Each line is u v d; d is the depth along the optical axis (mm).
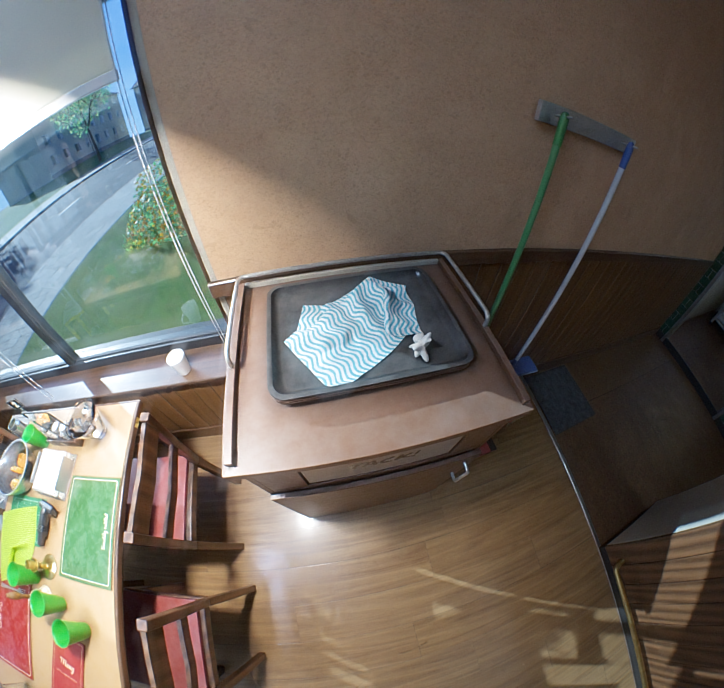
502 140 573
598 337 1683
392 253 822
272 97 429
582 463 1349
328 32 342
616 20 246
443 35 362
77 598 383
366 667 779
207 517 1209
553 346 1580
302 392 517
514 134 559
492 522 1204
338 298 706
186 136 439
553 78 424
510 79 439
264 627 885
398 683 719
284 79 405
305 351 596
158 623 379
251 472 452
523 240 775
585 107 478
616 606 765
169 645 514
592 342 1722
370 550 1151
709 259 1219
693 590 380
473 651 792
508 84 450
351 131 523
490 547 1122
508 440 1491
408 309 679
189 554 1071
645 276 1195
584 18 273
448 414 526
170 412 1250
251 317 692
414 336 607
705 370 1727
